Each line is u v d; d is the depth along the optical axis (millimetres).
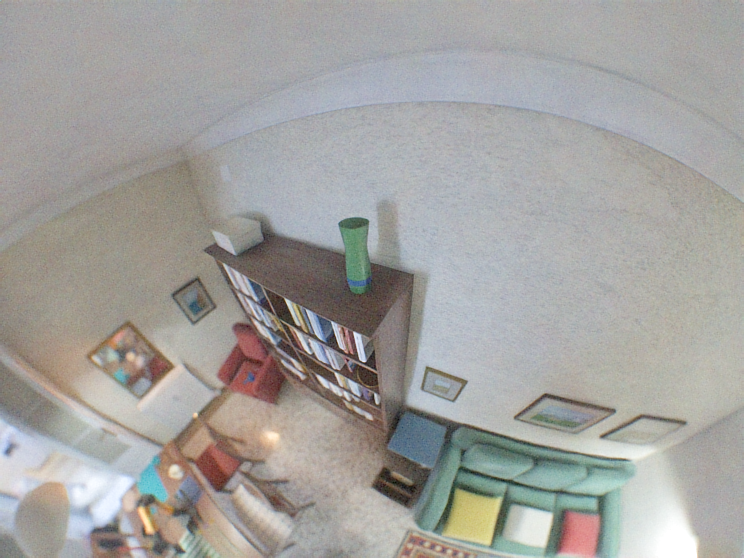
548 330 664
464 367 1007
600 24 88
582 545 494
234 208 1207
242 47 202
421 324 964
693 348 336
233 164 959
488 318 767
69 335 499
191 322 1628
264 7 122
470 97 402
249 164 897
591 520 631
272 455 1606
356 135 597
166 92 232
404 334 944
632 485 651
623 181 327
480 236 611
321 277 784
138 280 1086
